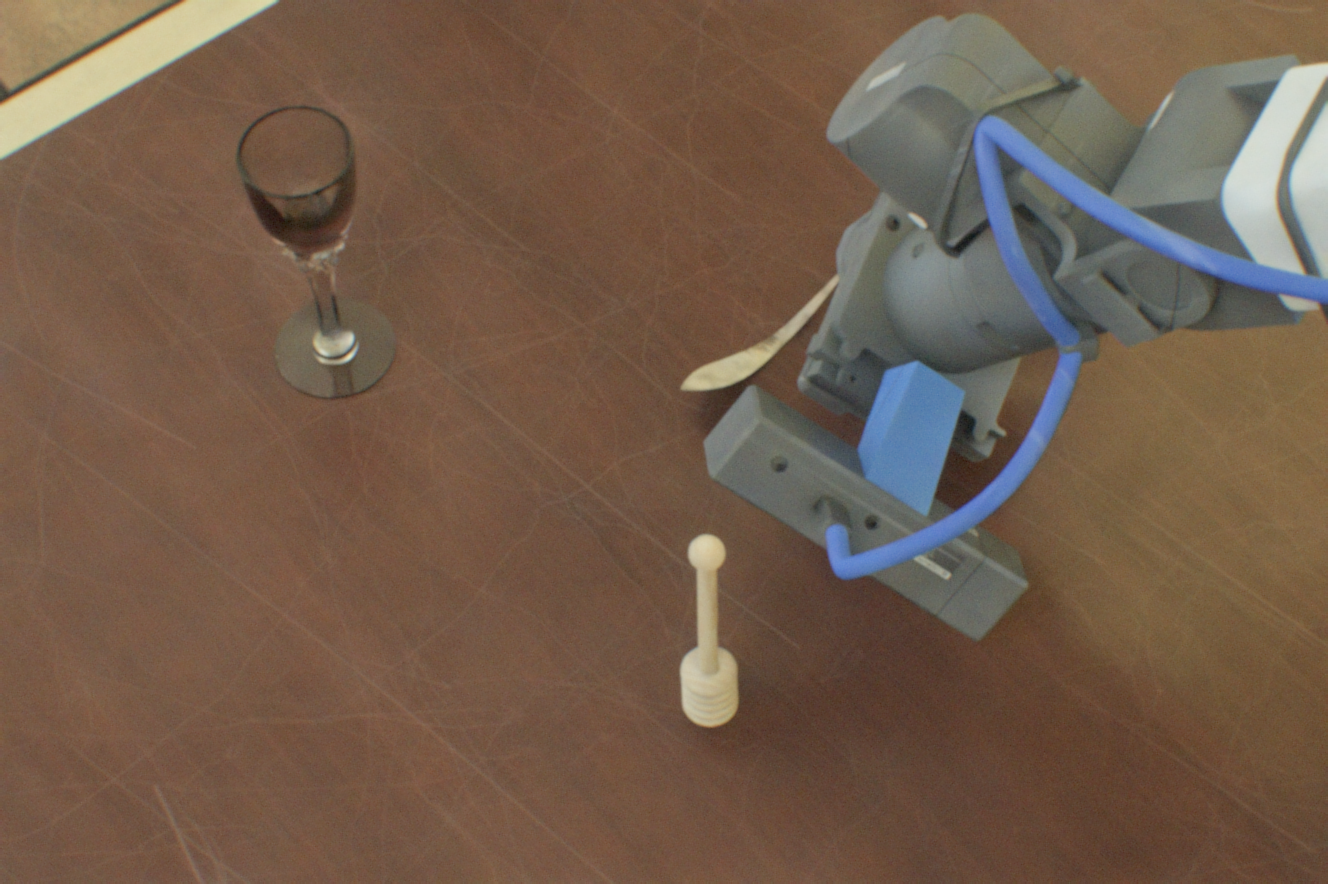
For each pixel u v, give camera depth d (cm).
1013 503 126.1
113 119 138.3
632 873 118.0
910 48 112.3
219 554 126.1
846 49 139.0
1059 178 104.8
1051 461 127.1
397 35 140.3
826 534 114.5
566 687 122.3
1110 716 120.9
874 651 122.7
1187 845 117.9
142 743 121.7
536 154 136.4
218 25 240.1
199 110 138.4
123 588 125.4
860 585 124.3
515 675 122.7
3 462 128.8
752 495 115.7
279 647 123.7
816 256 133.0
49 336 132.1
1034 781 119.5
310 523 126.8
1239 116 106.4
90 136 137.8
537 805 119.7
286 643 123.8
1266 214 102.4
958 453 127.5
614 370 130.2
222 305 132.7
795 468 115.3
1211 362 129.4
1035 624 123.1
